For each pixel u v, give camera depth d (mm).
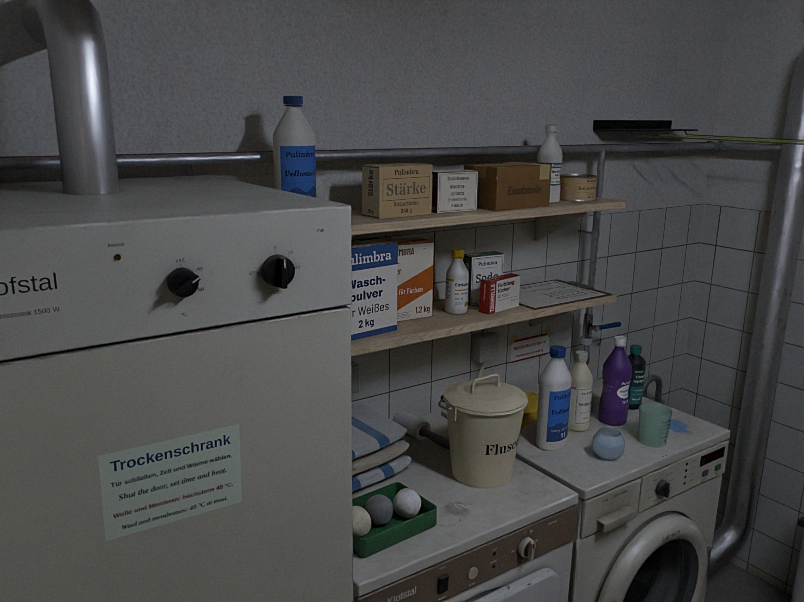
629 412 2090
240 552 1114
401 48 1788
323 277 1088
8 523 905
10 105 1336
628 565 1772
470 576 1479
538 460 1793
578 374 1924
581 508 1674
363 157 1692
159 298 951
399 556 1398
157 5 1442
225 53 1541
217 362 1020
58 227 861
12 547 914
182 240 951
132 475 984
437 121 1900
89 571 980
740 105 2511
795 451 2520
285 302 1060
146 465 993
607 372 1972
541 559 1622
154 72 1467
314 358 1112
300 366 1101
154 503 1012
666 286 2660
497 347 2163
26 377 879
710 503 2018
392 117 1817
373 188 1636
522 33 1999
